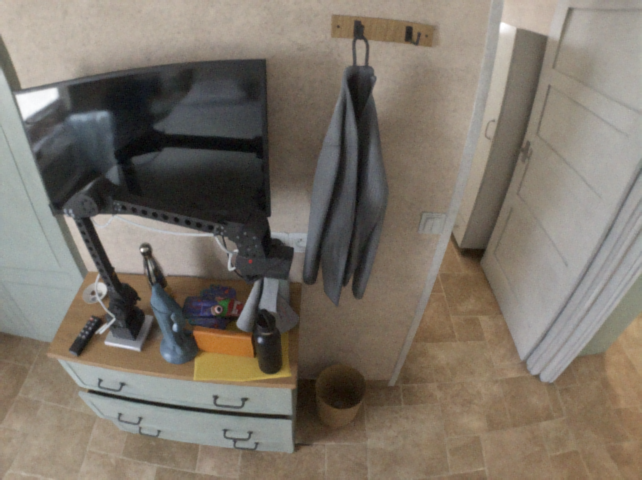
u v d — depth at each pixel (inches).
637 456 56.59
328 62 34.23
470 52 32.35
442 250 49.57
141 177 36.51
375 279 53.96
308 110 37.73
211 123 32.72
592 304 58.54
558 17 56.00
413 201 44.92
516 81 71.12
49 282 59.35
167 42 32.42
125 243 50.44
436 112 37.19
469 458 60.89
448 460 61.11
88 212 29.83
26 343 75.99
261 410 47.08
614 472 54.51
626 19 42.43
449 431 66.05
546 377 71.92
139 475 56.40
